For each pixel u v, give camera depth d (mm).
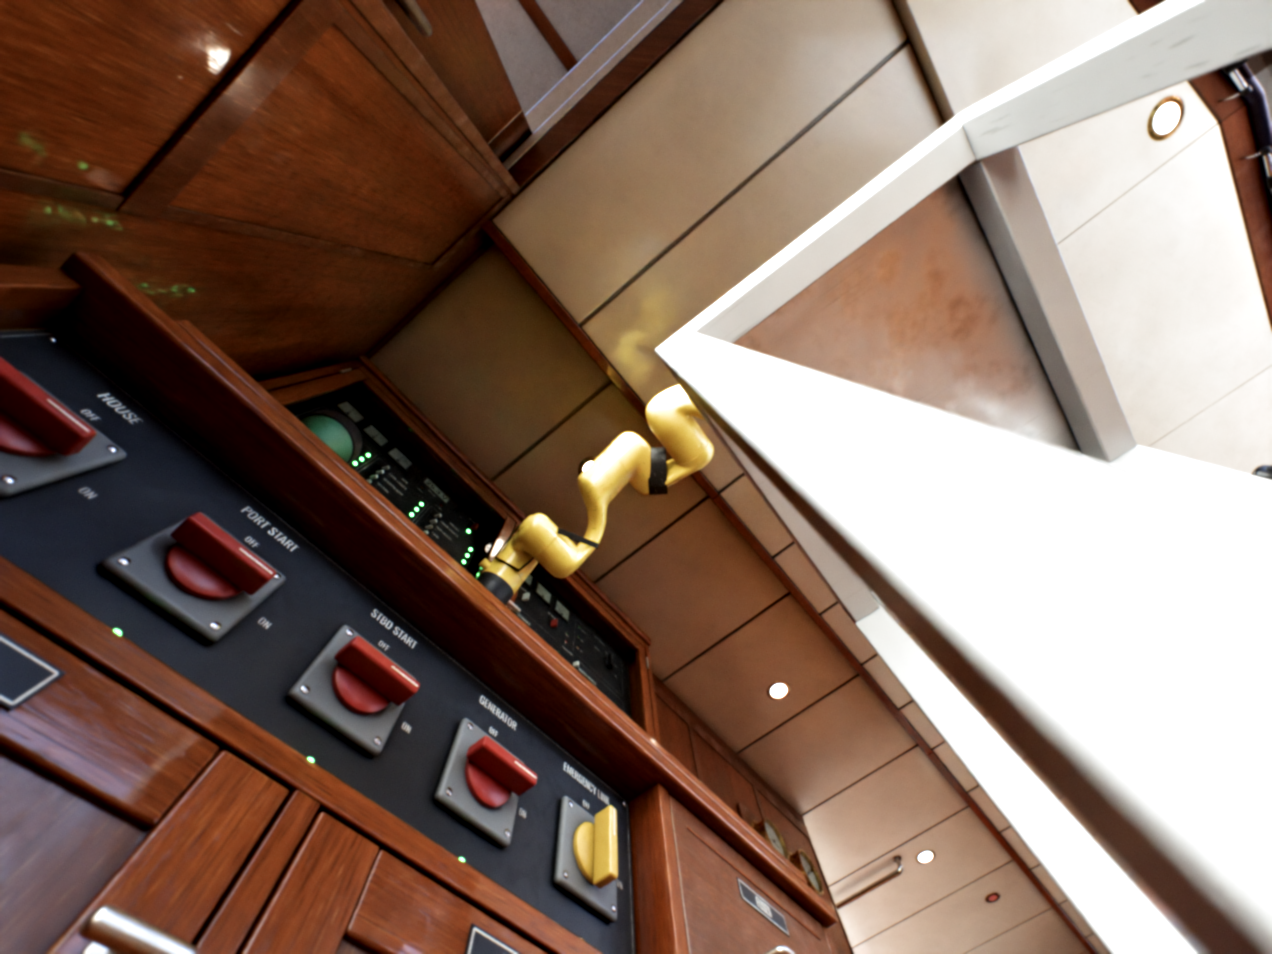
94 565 357
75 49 340
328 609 494
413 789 445
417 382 1624
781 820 2194
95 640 289
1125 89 319
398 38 539
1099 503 76
